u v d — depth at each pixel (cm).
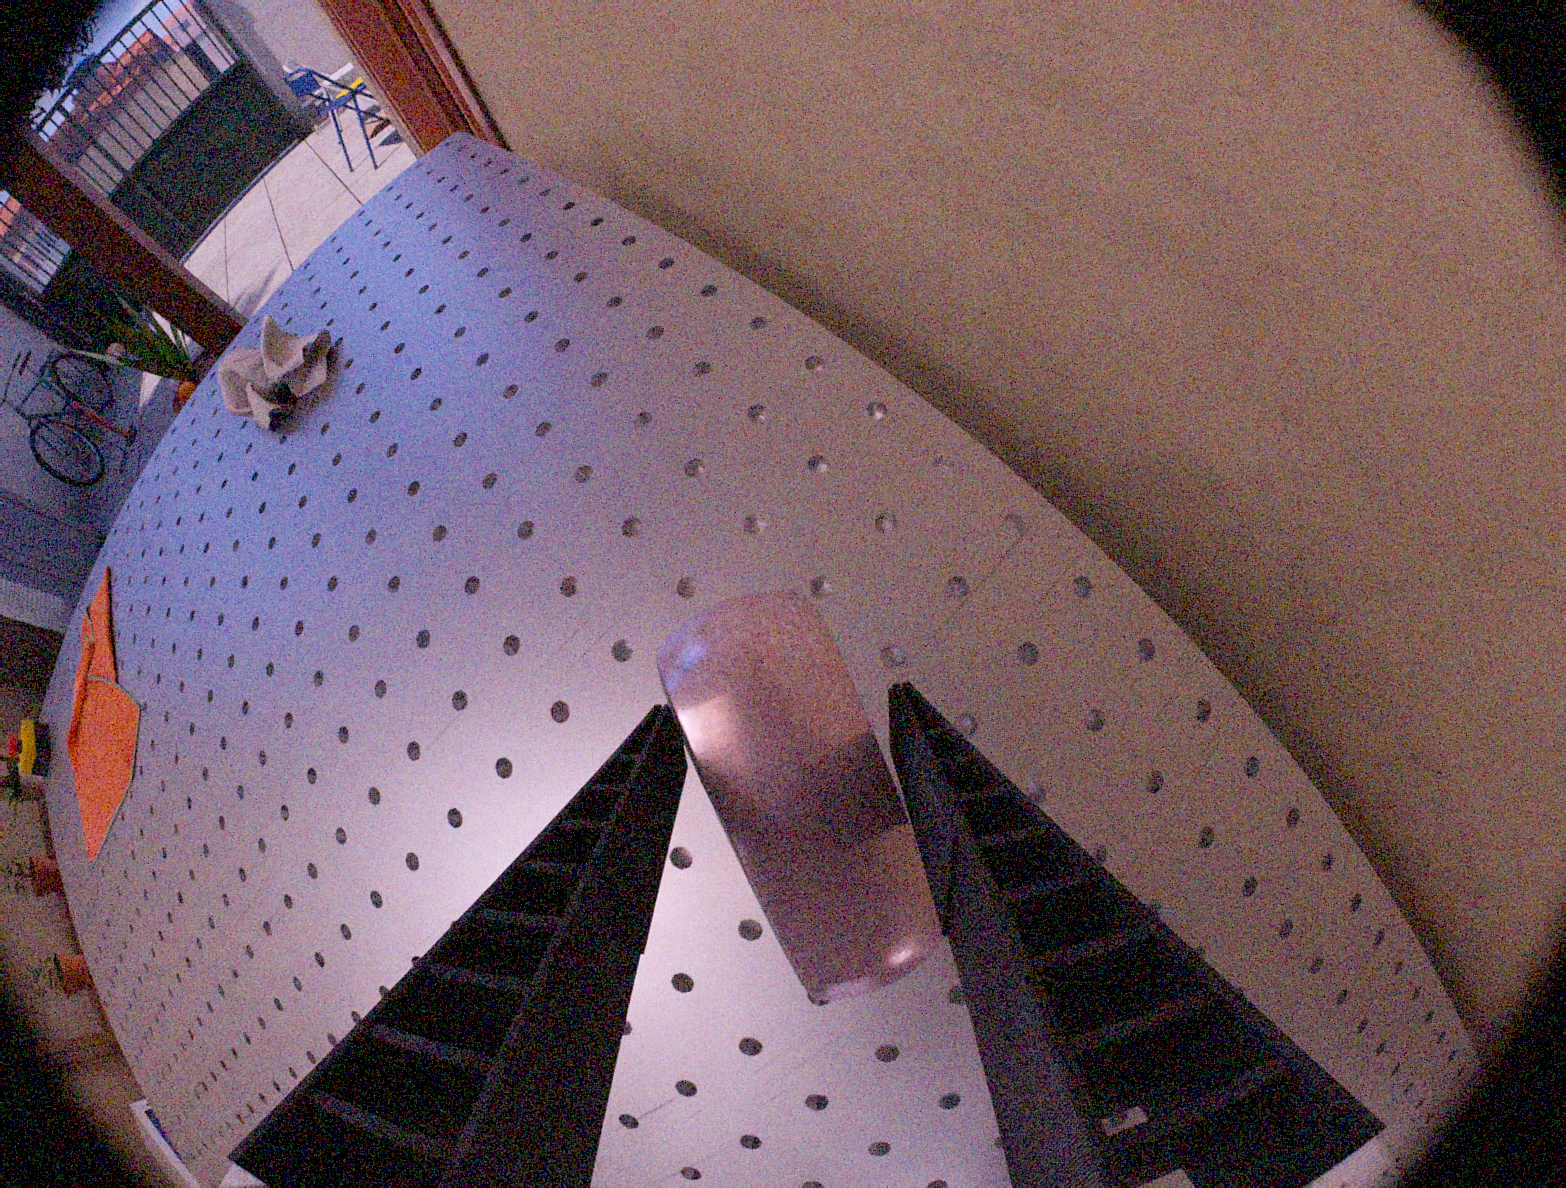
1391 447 15.8
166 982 24.3
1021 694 25.5
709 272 35.6
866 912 9.4
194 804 29.3
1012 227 27.7
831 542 28.9
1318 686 29.9
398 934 25.1
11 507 96.9
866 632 27.3
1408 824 24.8
